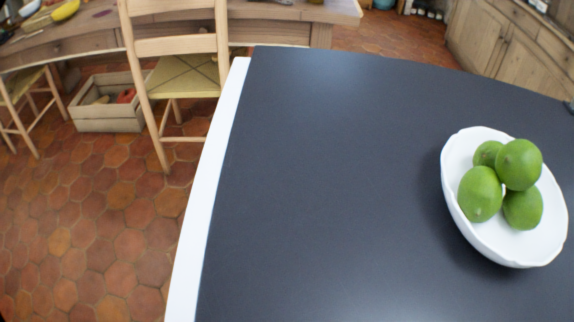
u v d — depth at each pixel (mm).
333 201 347
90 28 836
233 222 319
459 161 382
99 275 966
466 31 2130
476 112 497
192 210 328
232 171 365
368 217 335
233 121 425
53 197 1169
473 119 480
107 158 1377
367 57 583
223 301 260
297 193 351
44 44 893
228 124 425
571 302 240
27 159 1308
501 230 316
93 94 1608
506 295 265
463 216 281
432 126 453
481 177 293
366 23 2727
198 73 1123
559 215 298
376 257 302
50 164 1309
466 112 492
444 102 504
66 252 996
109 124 1463
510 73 1586
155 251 1084
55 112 1609
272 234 314
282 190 352
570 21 1178
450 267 294
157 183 1305
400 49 2391
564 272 275
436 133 442
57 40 894
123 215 1177
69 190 1219
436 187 370
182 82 1079
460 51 2271
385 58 589
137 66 908
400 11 3000
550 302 248
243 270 284
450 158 369
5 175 1196
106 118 1569
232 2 878
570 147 472
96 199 1205
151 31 933
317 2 905
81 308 848
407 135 433
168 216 1201
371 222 331
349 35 2469
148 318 894
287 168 375
